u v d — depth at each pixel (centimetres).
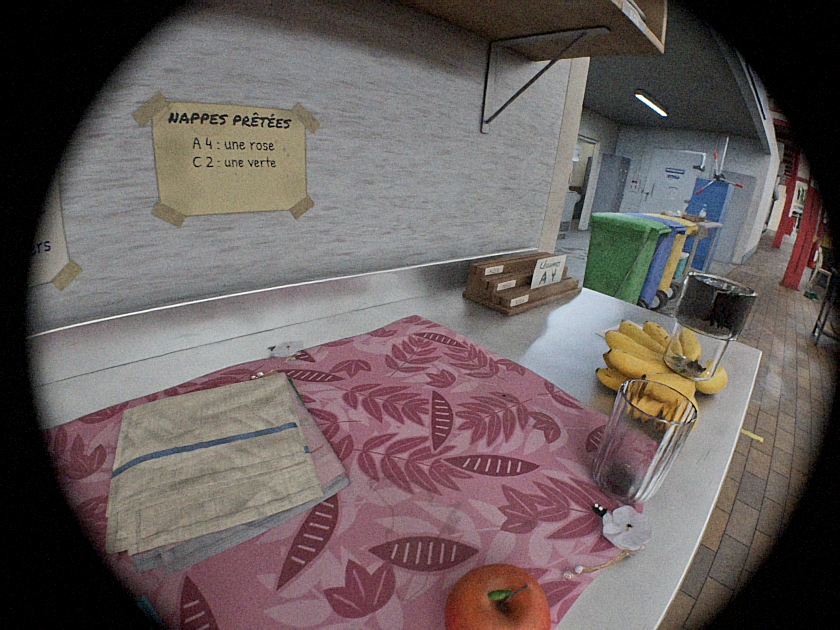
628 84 468.5
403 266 70.8
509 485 32.0
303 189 54.7
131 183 39.3
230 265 51.5
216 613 19.4
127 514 23.5
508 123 79.4
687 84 406.0
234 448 30.7
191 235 46.4
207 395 36.9
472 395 44.5
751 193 622.1
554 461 35.2
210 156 44.3
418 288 74.8
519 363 53.1
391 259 71.5
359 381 45.1
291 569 23.2
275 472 29.2
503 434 38.4
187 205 44.7
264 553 23.9
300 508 27.5
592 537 27.3
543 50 68.3
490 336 60.8
